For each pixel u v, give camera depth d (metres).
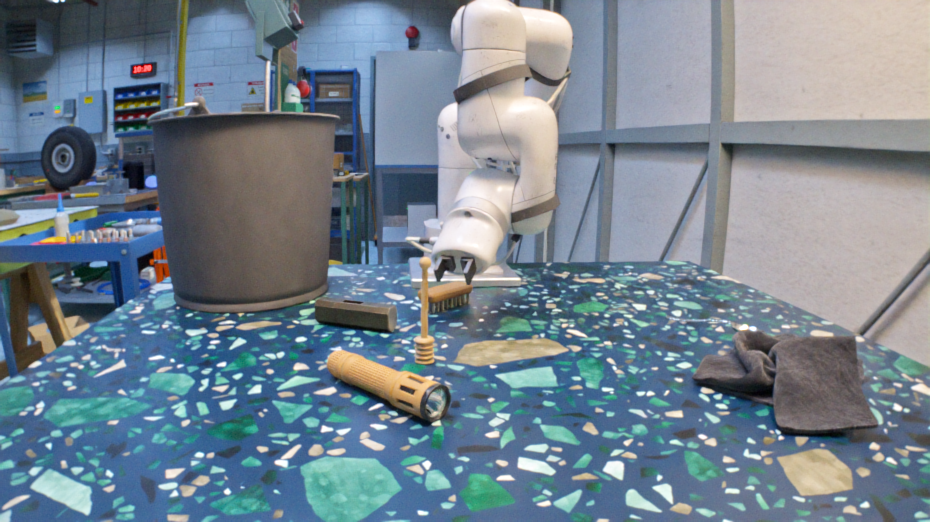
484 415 0.438
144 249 1.132
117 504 0.279
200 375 0.488
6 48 4.755
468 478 0.348
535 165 0.624
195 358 0.528
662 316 0.714
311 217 0.728
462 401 0.463
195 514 0.285
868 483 0.304
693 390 0.481
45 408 0.381
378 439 0.395
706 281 0.920
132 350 0.535
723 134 1.142
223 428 0.393
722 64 1.120
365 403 0.453
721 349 0.586
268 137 0.646
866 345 0.577
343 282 0.871
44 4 4.801
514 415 0.439
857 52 0.737
